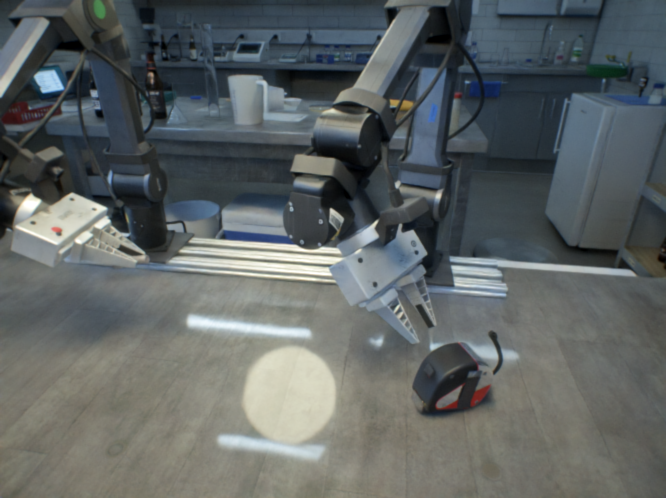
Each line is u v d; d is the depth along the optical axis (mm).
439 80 665
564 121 3881
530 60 3955
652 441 496
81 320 694
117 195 820
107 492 438
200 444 490
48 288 778
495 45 4222
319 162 464
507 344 647
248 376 585
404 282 542
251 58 4119
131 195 810
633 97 2608
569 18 4035
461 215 1515
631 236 2623
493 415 528
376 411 533
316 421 519
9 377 581
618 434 504
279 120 1636
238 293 767
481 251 1724
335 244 1863
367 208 507
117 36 669
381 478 454
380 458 475
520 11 4009
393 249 523
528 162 4141
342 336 662
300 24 4407
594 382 578
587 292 776
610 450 485
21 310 718
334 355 624
